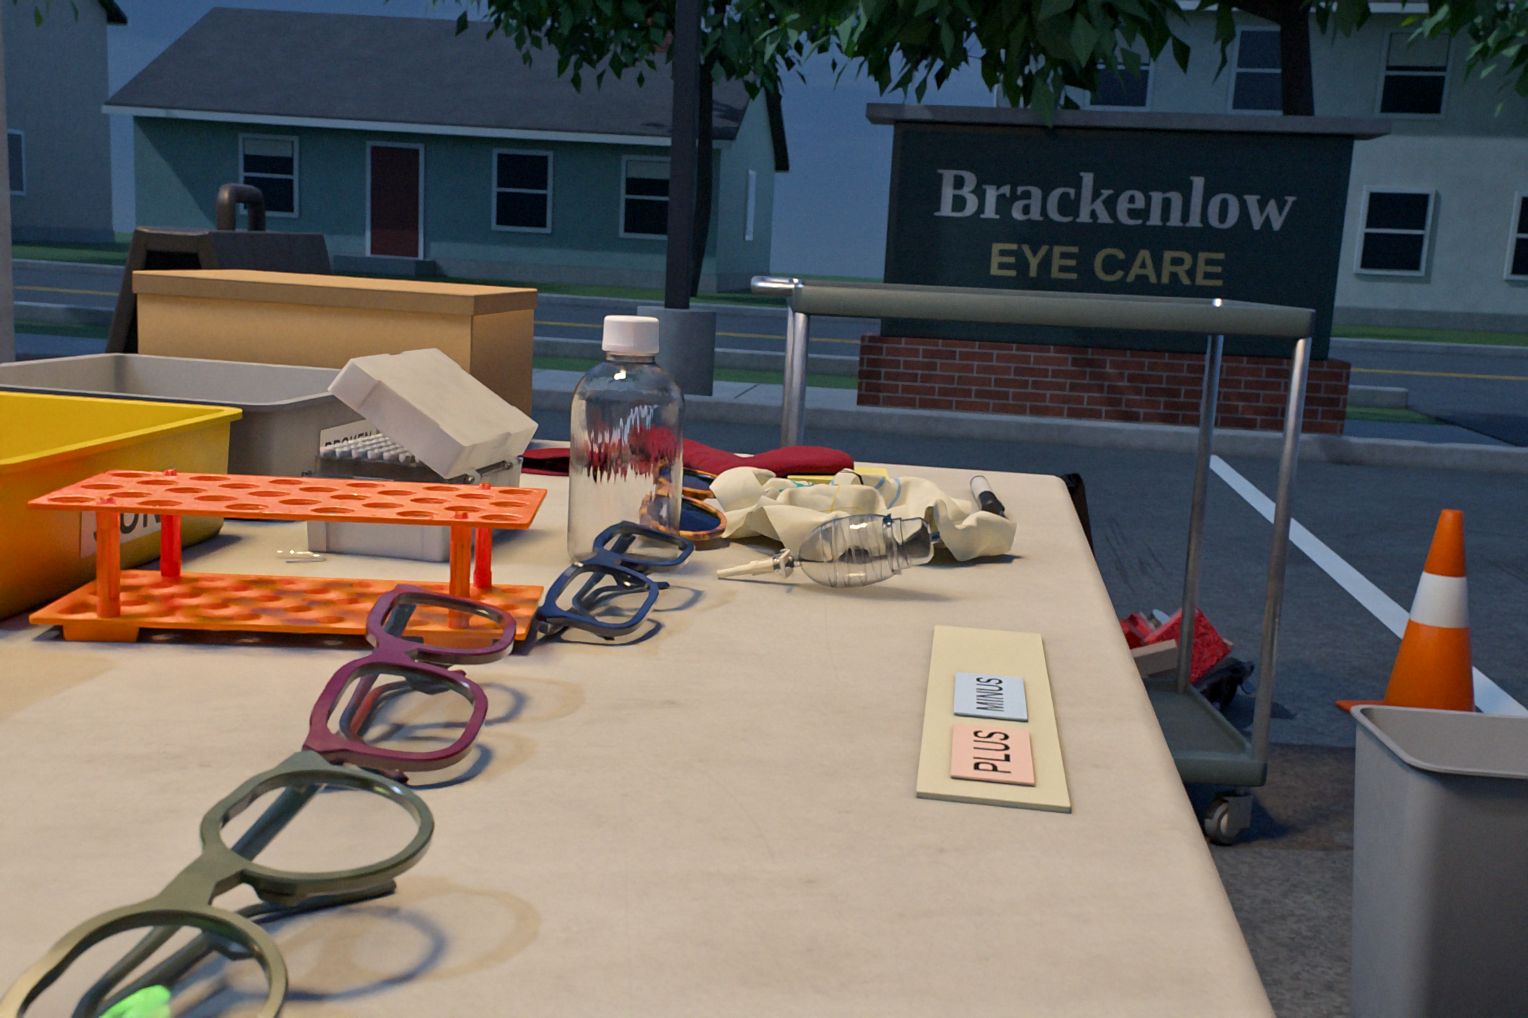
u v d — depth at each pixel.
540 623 0.698
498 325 1.235
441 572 0.829
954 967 0.403
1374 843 1.882
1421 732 1.961
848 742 0.580
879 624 0.765
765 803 0.512
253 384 1.172
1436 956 1.785
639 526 0.821
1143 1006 0.389
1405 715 1.960
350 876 0.377
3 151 3.589
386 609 0.598
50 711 0.572
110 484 0.709
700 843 0.475
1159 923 0.438
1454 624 3.278
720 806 0.507
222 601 0.702
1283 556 2.508
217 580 0.749
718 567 0.879
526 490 0.753
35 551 0.703
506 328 1.256
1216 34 8.994
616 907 0.427
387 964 0.389
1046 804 0.519
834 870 0.460
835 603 0.805
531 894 0.433
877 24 8.628
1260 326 2.447
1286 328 2.448
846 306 2.437
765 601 0.801
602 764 0.541
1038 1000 0.389
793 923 0.423
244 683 0.615
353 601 0.720
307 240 2.280
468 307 1.167
